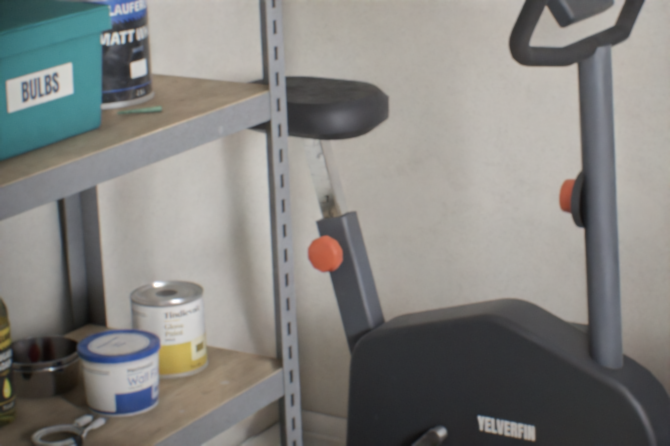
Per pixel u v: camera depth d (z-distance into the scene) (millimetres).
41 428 2524
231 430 3361
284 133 2659
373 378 3003
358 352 3006
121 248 3027
